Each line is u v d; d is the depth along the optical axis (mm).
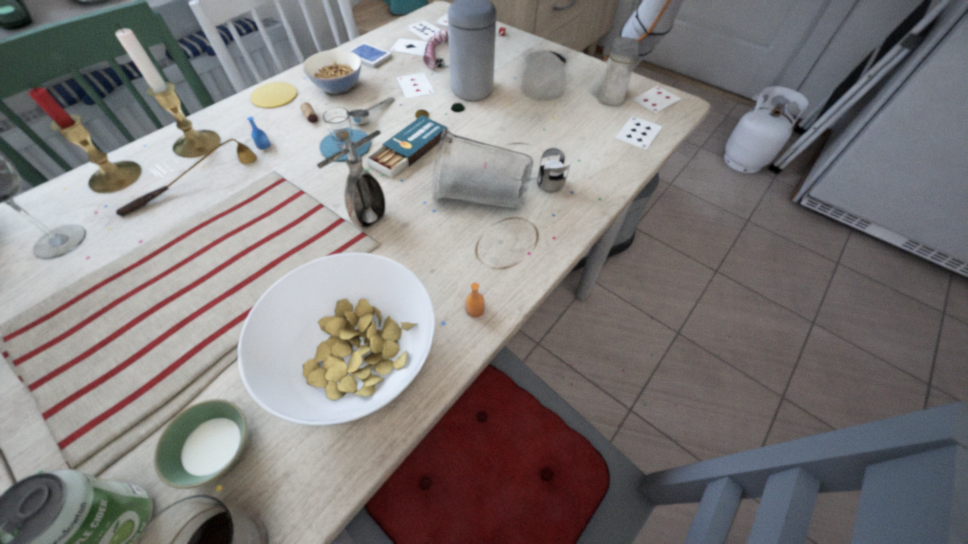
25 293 578
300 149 767
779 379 1277
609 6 2138
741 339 1357
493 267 607
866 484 317
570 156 757
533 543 621
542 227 654
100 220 660
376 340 503
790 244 1597
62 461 450
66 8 916
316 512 422
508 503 653
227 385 501
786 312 1418
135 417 474
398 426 473
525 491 665
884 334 1370
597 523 661
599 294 1459
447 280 593
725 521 449
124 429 466
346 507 425
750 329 1379
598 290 1469
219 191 700
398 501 655
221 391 496
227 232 642
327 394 472
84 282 585
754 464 441
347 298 536
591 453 698
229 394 494
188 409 445
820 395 1247
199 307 562
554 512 647
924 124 1272
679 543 1026
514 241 637
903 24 1488
